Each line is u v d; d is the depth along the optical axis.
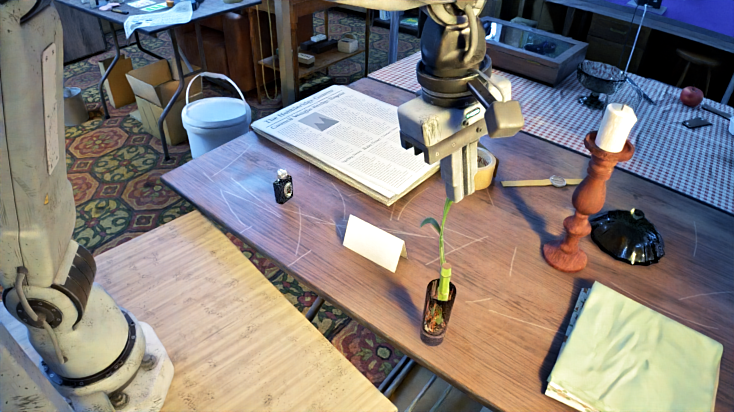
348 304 0.662
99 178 2.153
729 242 0.780
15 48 0.280
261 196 0.864
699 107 1.273
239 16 2.549
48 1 0.293
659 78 3.185
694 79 3.019
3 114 0.305
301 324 0.699
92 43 3.472
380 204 0.853
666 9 1.700
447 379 0.574
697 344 0.571
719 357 0.554
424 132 0.401
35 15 0.302
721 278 0.705
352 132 1.017
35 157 0.336
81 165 2.243
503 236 0.788
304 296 1.607
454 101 0.398
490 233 0.794
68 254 0.458
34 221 0.367
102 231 1.844
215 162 0.954
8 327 0.658
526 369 0.577
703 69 2.946
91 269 0.487
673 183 0.934
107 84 2.719
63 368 0.476
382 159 0.930
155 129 2.433
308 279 0.699
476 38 0.352
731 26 1.605
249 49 2.700
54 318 0.436
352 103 1.135
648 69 3.209
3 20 0.267
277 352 0.657
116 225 1.878
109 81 2.650
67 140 2.446
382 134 1.013
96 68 3.330
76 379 0.497
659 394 0.524
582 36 3.333
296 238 0.773
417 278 0.706
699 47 2.861
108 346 0.501
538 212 0.843
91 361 0.486
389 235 0.706
